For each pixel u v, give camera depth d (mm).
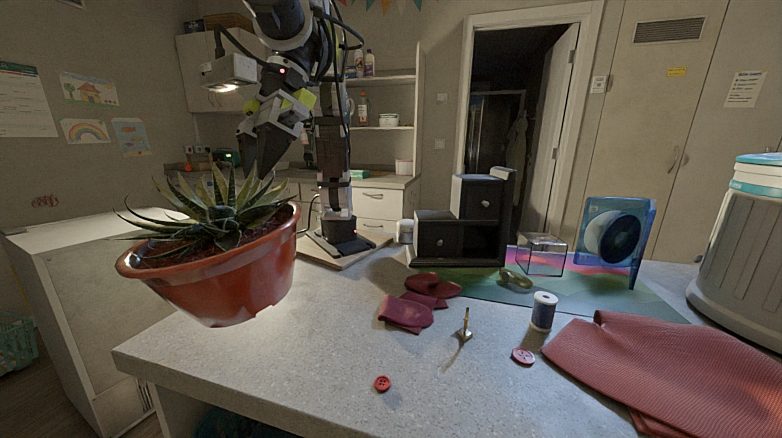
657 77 1787
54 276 888
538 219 2390
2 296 1625
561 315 473
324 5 389
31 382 1361
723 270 443
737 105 1713
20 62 1617
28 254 853
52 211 1794
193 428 490
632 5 1730
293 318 461
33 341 1451
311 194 2068
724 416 283
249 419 579
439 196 2419
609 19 1779
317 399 319
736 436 264
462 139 2222
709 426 274
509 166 3858
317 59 390
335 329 435
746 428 270
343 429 289
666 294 539
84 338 971
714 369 328
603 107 1912
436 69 2153
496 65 4387
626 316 406
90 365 995
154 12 2258
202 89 2457
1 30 1543
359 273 615
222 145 2959
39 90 1692
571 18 1862
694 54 1708
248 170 381
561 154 2089
